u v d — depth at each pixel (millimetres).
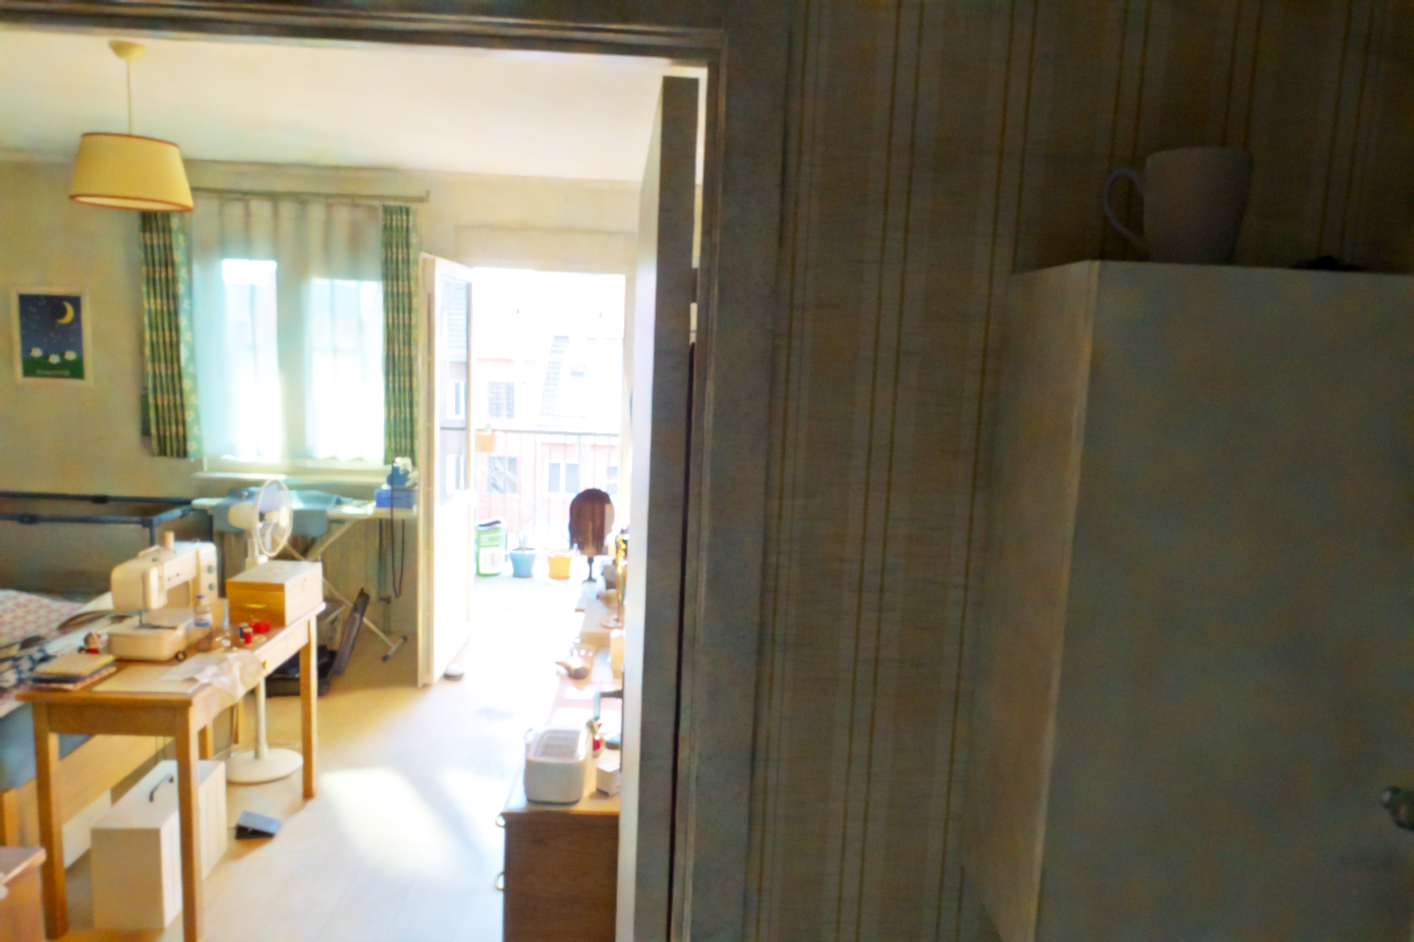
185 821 2747
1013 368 918
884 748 1010
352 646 4740
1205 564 772
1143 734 791
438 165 5141
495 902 3068
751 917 1032
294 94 3666
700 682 982
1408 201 947
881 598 987
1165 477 761
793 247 935
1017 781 866
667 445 1080
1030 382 872
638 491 1421
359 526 5561
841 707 1002
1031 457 862
